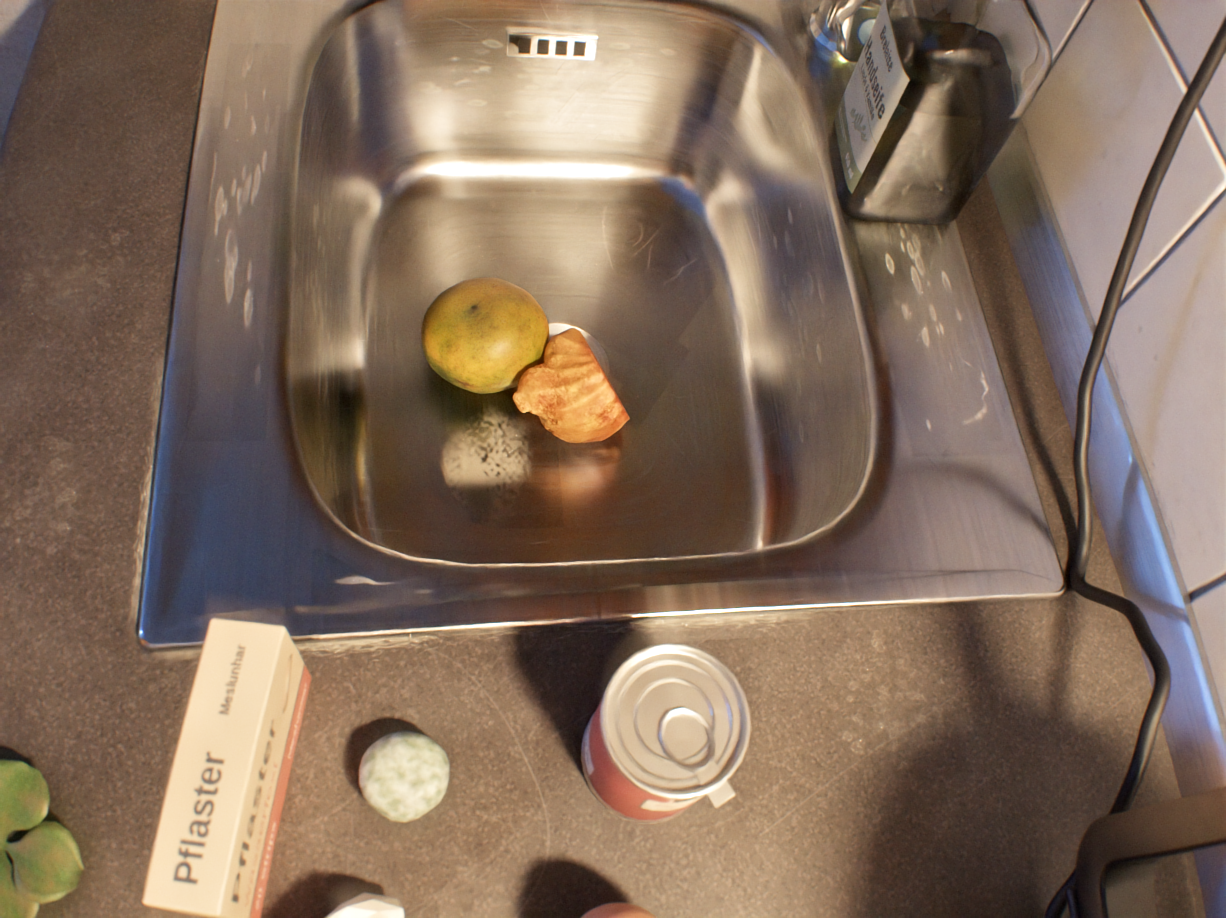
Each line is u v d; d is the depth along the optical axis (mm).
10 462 445
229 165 533
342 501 592
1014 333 566
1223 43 370
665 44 669
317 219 589
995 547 499
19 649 410
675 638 457
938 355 546
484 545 621
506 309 621
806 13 653
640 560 472
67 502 441
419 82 670
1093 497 525
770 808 430
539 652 444
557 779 422
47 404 460
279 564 442
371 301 681
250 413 472
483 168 737
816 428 603
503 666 439
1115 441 514
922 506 503
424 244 713
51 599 422
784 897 415
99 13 571
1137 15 486
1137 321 505
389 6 613
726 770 365
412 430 648
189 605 429
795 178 637
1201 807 311
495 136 723
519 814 414
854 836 430
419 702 427
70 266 493
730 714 374
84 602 424
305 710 419
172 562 434
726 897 412
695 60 677
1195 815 313
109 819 388
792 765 440
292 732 400
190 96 552
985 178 617
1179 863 445
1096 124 529
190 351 479
